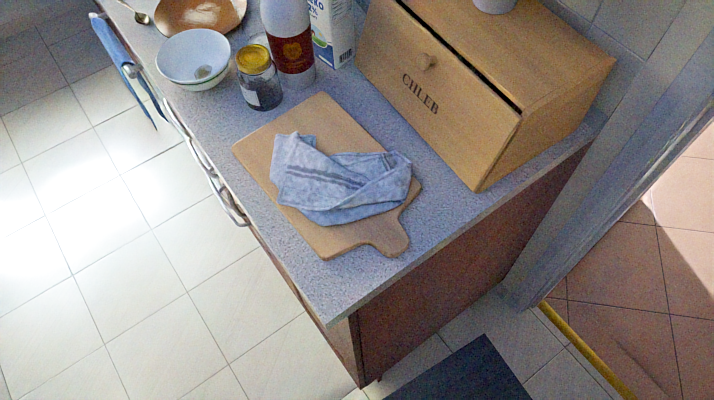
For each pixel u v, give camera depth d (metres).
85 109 2.118
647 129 0.807
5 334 1.635
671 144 0.801
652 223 1.789
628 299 1.650
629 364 1.545
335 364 1.564
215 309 1.663
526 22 0.777
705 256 1.721
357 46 0.996
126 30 1.034
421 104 0.831
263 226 0.795
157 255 1.767
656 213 1.809
